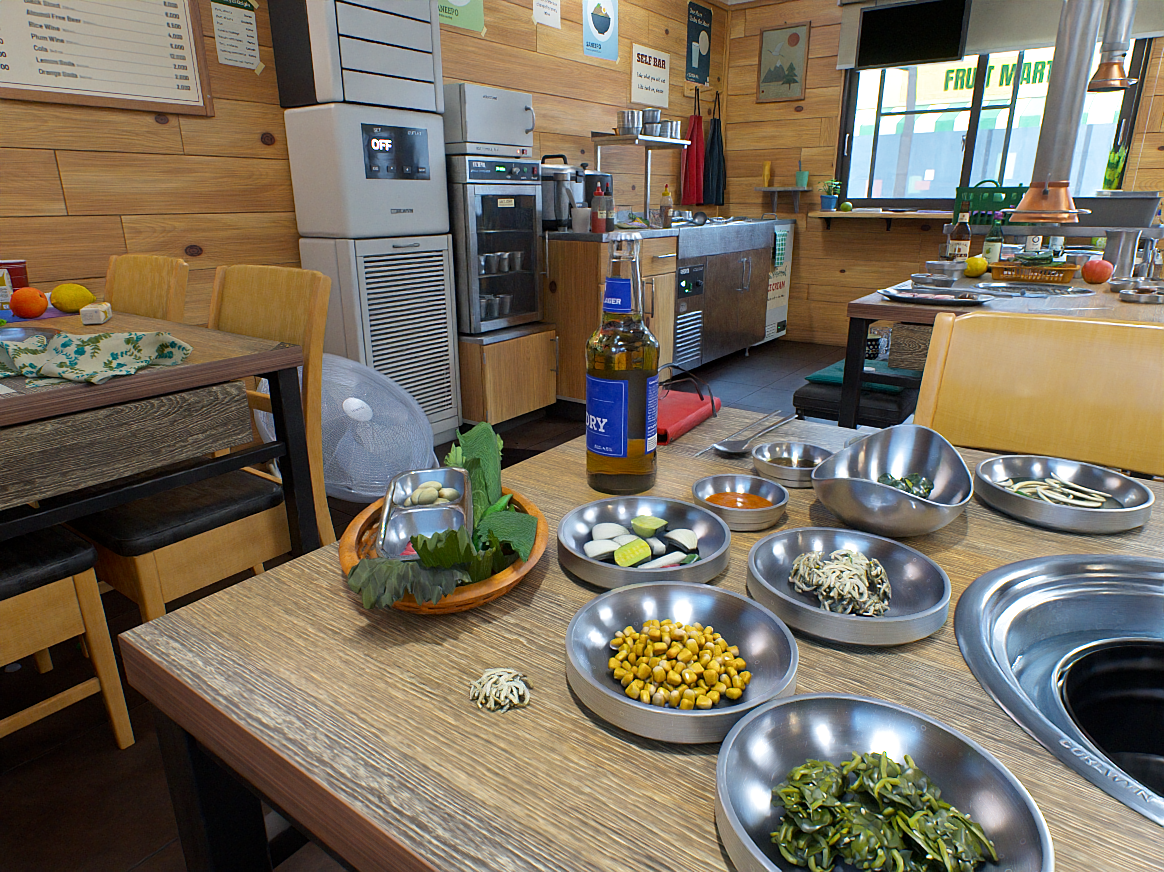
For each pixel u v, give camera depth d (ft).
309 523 5.048
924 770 1.163
